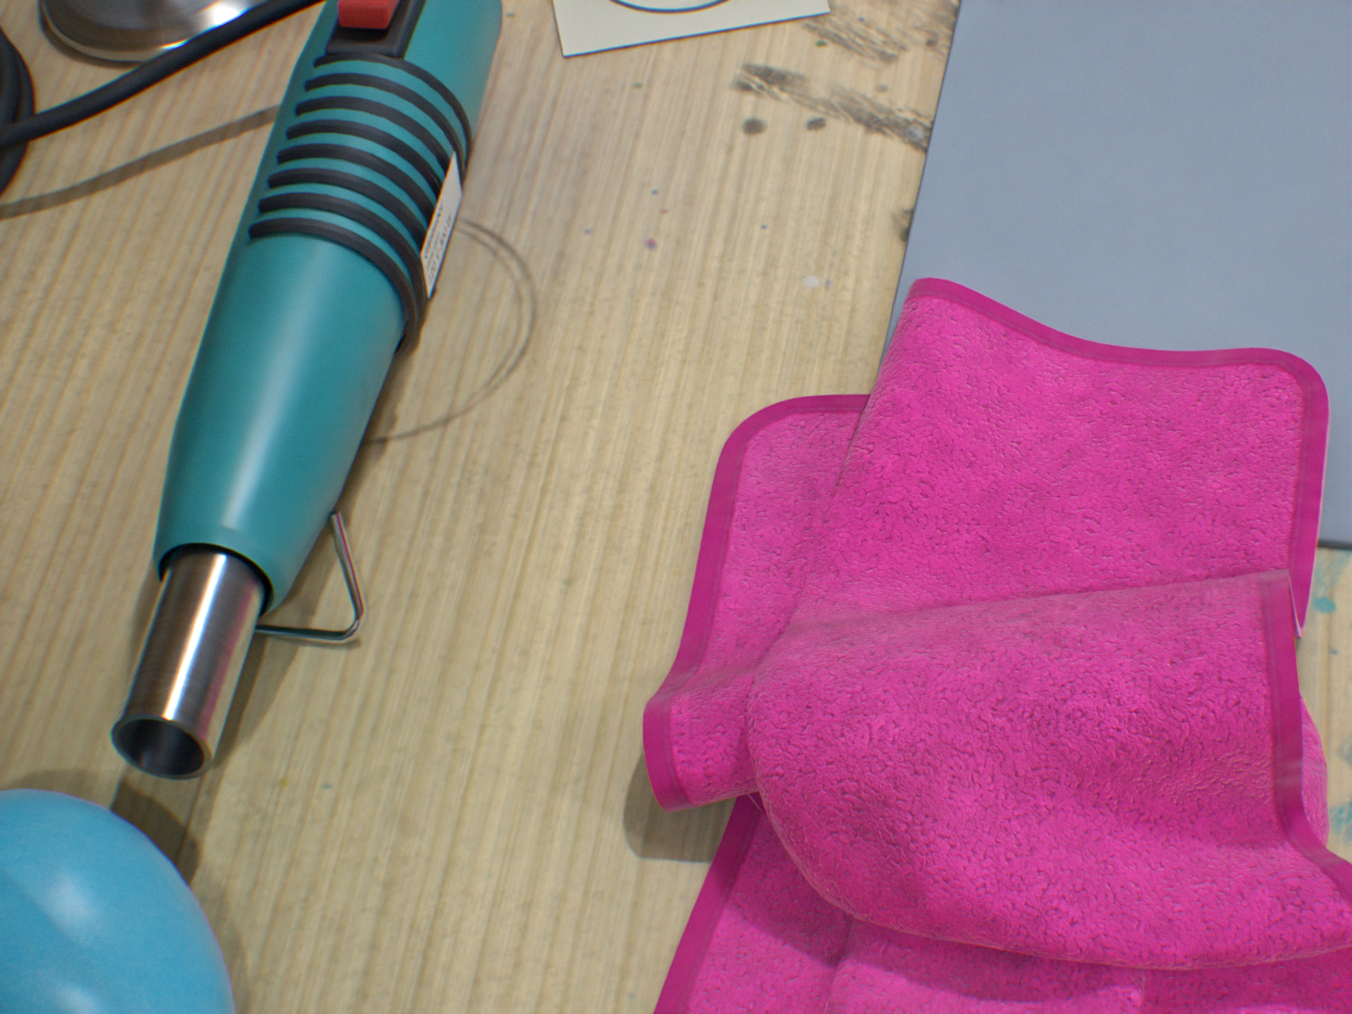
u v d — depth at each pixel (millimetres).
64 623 645
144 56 770
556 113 751
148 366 697
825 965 576
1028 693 565
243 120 755
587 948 583
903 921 564
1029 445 654
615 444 673
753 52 763
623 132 745
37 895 524
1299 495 636
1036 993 561
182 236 727
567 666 631
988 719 565
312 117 666
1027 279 699
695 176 732
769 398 681
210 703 576
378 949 585
